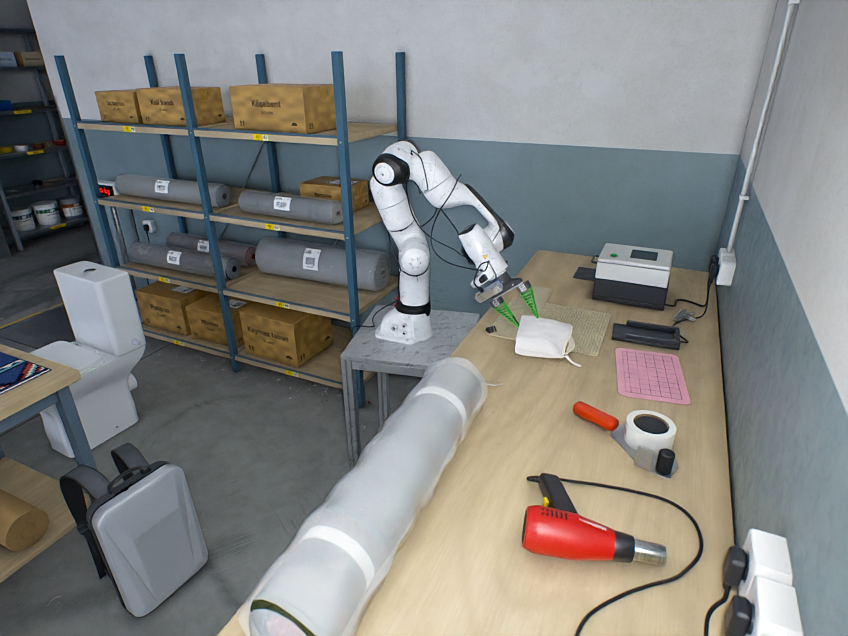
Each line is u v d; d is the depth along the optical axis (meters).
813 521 0.646
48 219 5.629
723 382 1.505
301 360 3.079
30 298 4.298
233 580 1.954
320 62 2.861
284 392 3.056
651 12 2.156
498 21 2.410
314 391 3.063
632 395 1.427
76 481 1.728
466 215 2.851
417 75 2.665
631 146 2.381
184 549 1.892
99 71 3.569
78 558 2.045
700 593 0.902
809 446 0.711
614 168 2.446
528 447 1.243
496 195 2.736
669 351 1.644
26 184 5.612
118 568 1.708
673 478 1.148
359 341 2.012
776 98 1.553
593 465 1.187
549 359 1.605
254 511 2.252
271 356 3.134
